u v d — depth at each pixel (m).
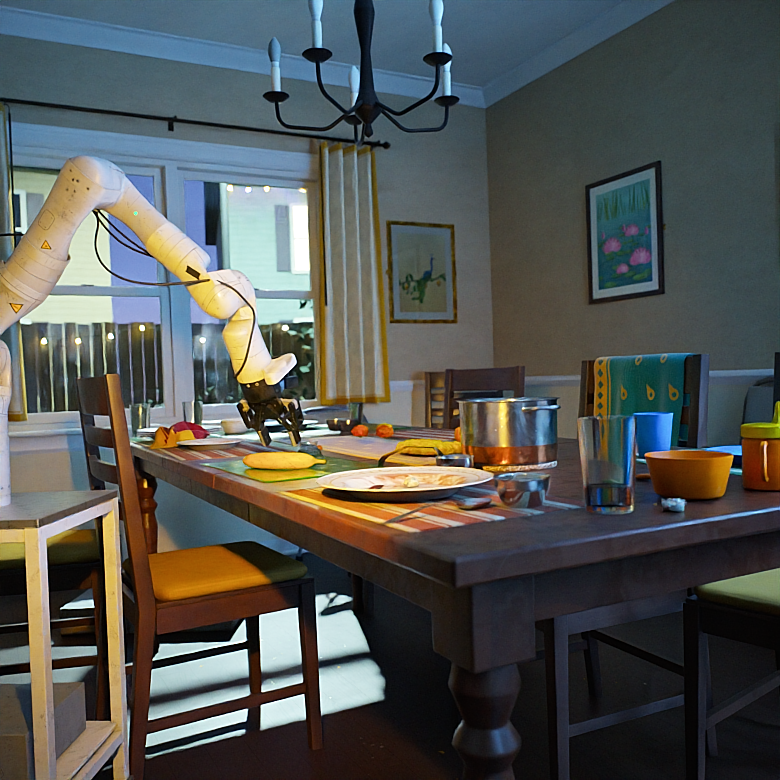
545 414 1.440
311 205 4.428
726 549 1.041
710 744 1.875
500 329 4.822
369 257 4.321
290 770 1.885
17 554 2.244
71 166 1.371
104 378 1.756
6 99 3.523
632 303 3.837
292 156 4.266
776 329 3.148
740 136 3.260
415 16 3.805
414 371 4.638
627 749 1.929
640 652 2.049
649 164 3.680
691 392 1.879
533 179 4.478
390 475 1.281
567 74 4.188
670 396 1.937
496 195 4.802
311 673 1.984
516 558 0.796
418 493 1.100
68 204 1.384
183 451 2.099
